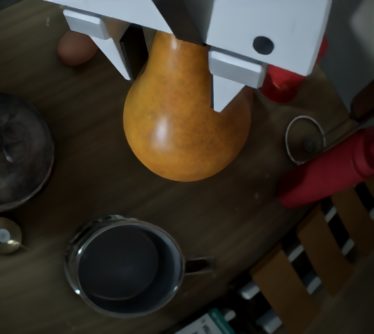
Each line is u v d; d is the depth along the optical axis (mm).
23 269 323
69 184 371
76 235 338
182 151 160
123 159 387
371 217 307
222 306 294
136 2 104
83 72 435
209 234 349
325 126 414
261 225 352
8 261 326
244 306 291
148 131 168
